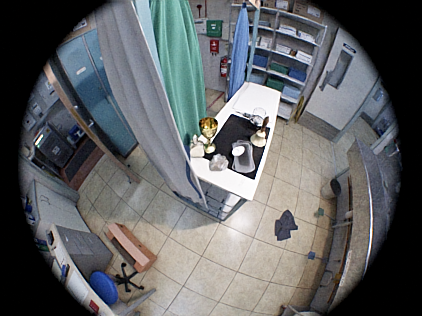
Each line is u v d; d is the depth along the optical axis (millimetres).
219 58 2070
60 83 600
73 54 426
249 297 818
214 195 700
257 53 1668
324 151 1809
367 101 907
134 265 858
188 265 1047
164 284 908
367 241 325
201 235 1227
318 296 592
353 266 325
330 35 693
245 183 500
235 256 1096
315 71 1349
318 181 1506
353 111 1215
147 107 207
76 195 1305
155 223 1282
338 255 770
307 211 1294
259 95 867
